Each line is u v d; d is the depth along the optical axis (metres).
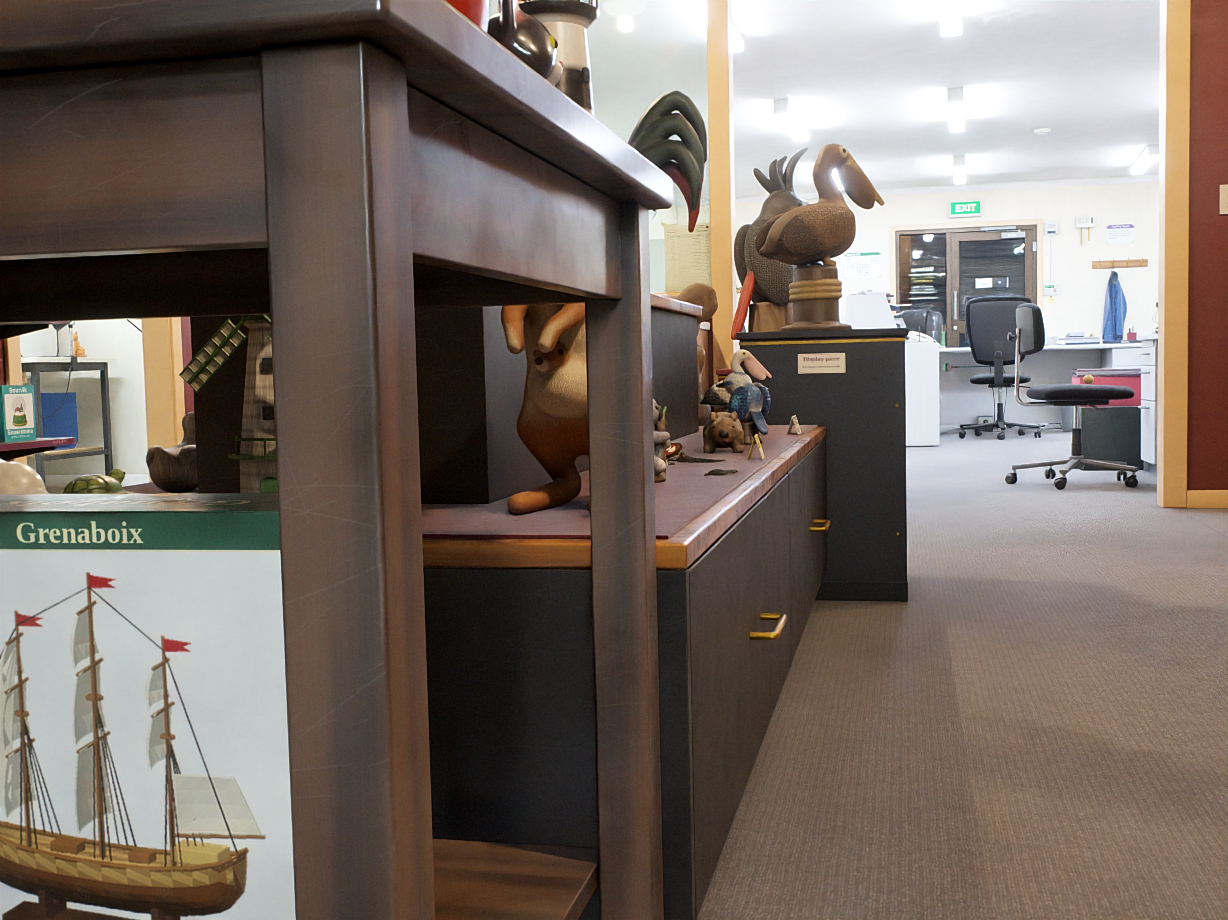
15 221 0.581
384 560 0.546
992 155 12.977
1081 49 8.590
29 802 0.863
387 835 0.553
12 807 0.866
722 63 5.519
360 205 0.534
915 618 3.131
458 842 1.185
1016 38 8.253
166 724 0.840
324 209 0.538
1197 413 5.229
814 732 2.185
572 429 1.424
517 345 1.328
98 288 1.210
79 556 0.843
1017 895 1.502
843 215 3.445
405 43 0.542
